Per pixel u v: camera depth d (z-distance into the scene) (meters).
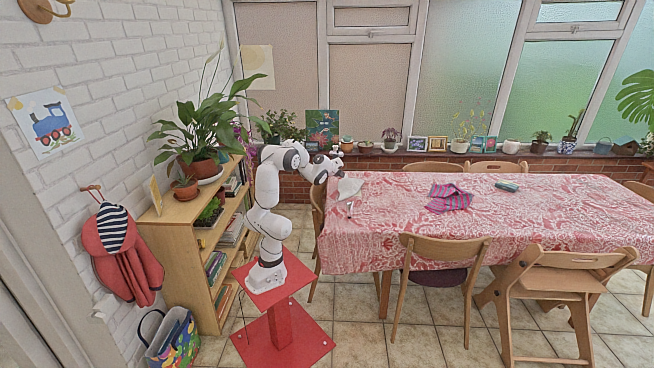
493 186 2.076
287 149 1.379
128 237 1.307
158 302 1.743
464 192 1.983
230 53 2.755
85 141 1.233
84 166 1.233
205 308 1.807
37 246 1.158
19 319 1.286
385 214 1.790
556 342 1.870
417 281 1.735
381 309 1.972
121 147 1.434
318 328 1.950
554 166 2.954
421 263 1.737
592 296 1.814
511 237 1.609
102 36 1.315
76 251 1.200
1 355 1.850
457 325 1.975
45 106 1.068
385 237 1.652
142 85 1.577
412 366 1.745
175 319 1.796
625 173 2.950
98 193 1.302
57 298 1.294
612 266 1.537
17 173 1.007
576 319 1.779
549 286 1.597
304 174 1.764
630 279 2.315
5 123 0.948
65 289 1.265
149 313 1.665
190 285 1.720
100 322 1.272
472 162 2.979
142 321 1.606
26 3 0.991
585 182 2.112
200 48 2.200
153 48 1.662
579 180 2.139
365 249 1.699
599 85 2.724
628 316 2.032
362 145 2.998
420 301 2.144
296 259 1.716
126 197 1.469
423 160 2.999
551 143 3.007
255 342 1.872
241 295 2.210
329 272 1.789
